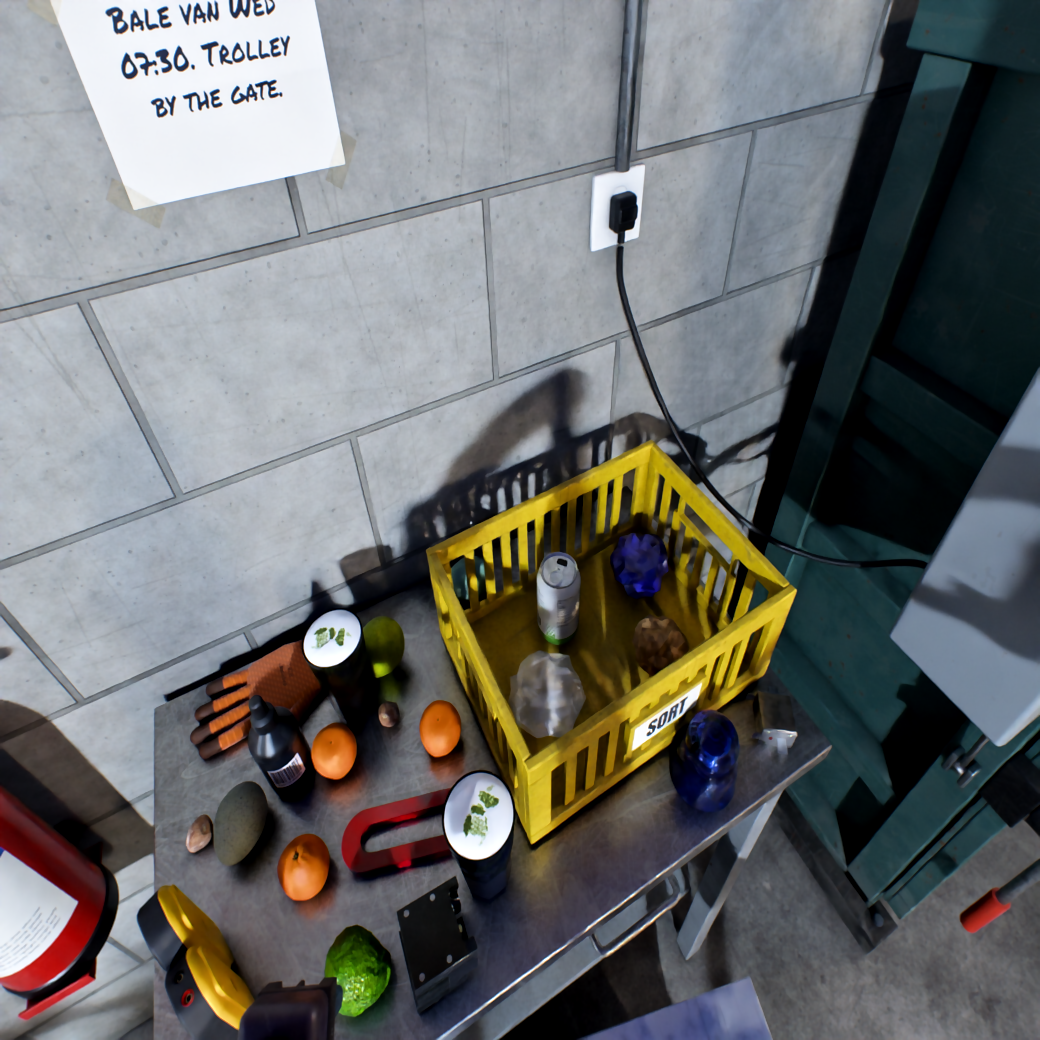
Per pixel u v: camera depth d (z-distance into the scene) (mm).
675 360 1010
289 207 604
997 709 674
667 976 1329
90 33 470
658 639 783
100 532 685
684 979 1324
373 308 703
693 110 772
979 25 714
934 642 727
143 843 999
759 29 757
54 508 647
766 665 800
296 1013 375
